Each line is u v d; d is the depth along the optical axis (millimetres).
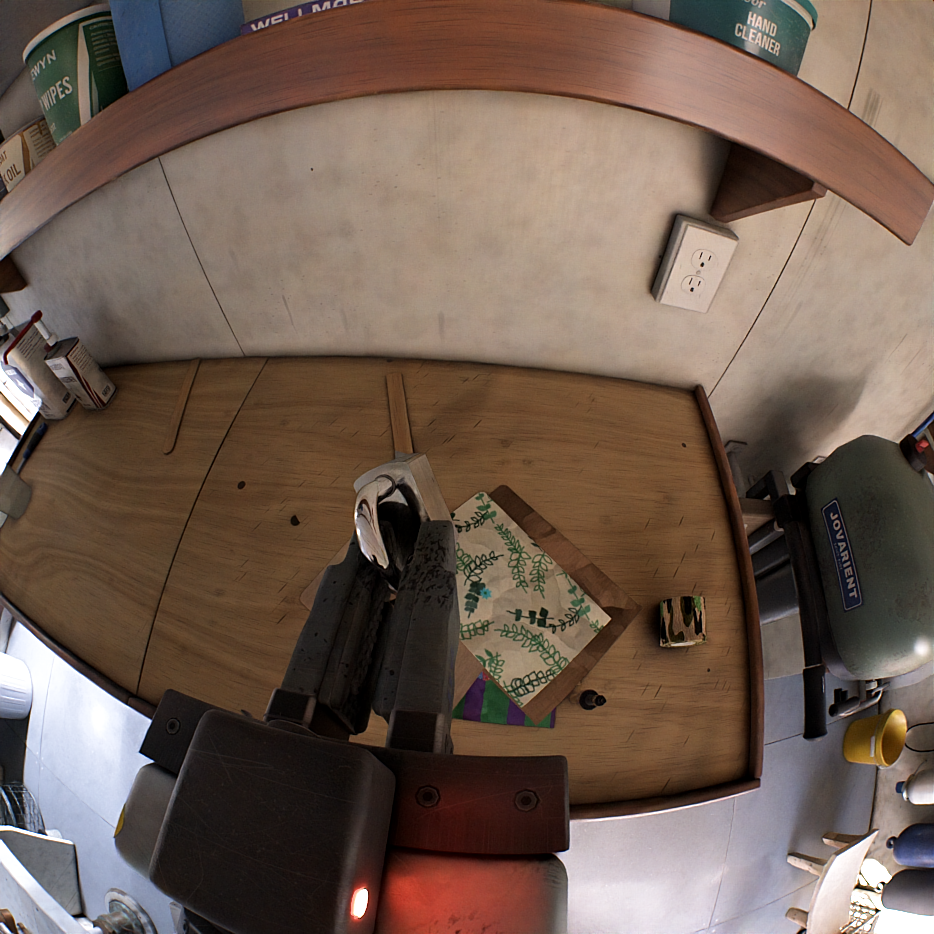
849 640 314
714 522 444
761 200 226
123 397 597
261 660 360
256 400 568
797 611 537
